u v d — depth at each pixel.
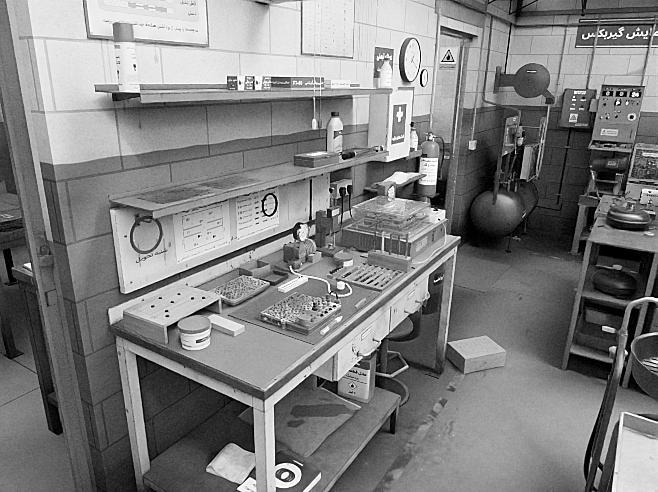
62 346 1.704
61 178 1.484
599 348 3.063
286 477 1.893
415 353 3.257
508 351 3.303
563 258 5.065
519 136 4.881
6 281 4.222
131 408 1.823
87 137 1.529
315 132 2.584
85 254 1.599
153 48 1.667
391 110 2.977
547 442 2.474
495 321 3.711
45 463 2.269
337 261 2.283
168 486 1.883
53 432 2.464
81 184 1.542
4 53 1.380
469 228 5.517
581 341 3.108
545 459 2.362
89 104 1.514
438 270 3.684
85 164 1.540
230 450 2.030
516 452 2.404
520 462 2.341
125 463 1.910
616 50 5.105
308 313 1.720
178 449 2.072
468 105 4.741
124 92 1.414
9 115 1.418
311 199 2.537
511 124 4.866
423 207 2.508
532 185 5.660
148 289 1.846
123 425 1.867
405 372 3.044
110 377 1.775
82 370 1.705
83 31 1.454
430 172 3.732
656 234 2.960
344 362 1.823
